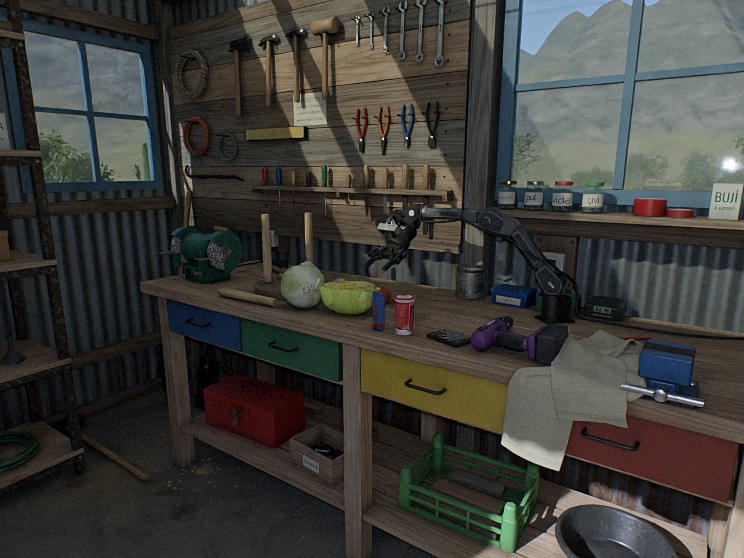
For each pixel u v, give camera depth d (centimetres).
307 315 162.9
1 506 202.0
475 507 154.8
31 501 205.0
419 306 173.7
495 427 129.5
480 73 178.9
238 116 255.2
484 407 130.3
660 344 103.0
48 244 199.9
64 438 229.3
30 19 232.5
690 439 103.6
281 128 236.9
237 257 210.2
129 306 291.7
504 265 197.0
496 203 192.9
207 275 206.9
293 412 213.9
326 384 265.5
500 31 177.4
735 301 155.5
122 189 277.3
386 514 167.0
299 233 245.5
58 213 248.0
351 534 170.4
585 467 193.1
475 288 181.7
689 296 162.0
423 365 139.1
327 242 248.2
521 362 123.4
